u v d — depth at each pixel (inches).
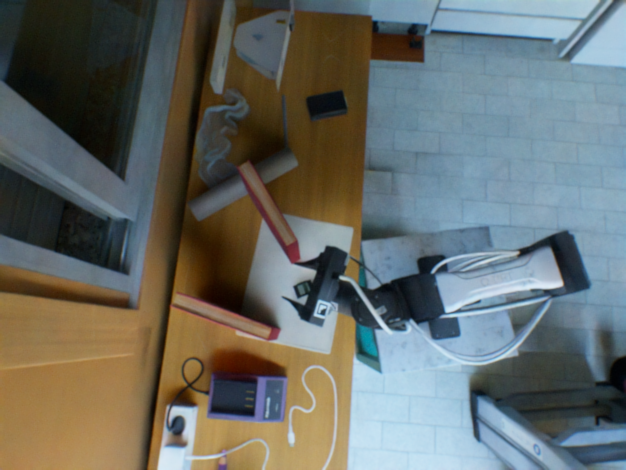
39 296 21.68
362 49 45.52
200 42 46.37
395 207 72.92
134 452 36.66
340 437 37.29
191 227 41.25
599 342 68.27
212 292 39.93
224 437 37.24
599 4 67.78
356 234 41.19
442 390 66.60
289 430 37.20
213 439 37.20
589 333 68.56
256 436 37.27
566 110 76.98
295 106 44.05
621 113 76.92
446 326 41.13
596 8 68.49
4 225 28.20
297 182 42.28
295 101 44.17
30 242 30.87
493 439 59.83
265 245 40.83
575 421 65.70
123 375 33.37
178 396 35.66
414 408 66.01
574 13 69.06
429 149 75.22
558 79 78.31
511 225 72.34
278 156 40.77
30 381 22.20
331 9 72.16
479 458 64.52
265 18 44.53
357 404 66.10
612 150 75.36
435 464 64.32
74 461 27.06
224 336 39.08
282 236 32.71
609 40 71.82
